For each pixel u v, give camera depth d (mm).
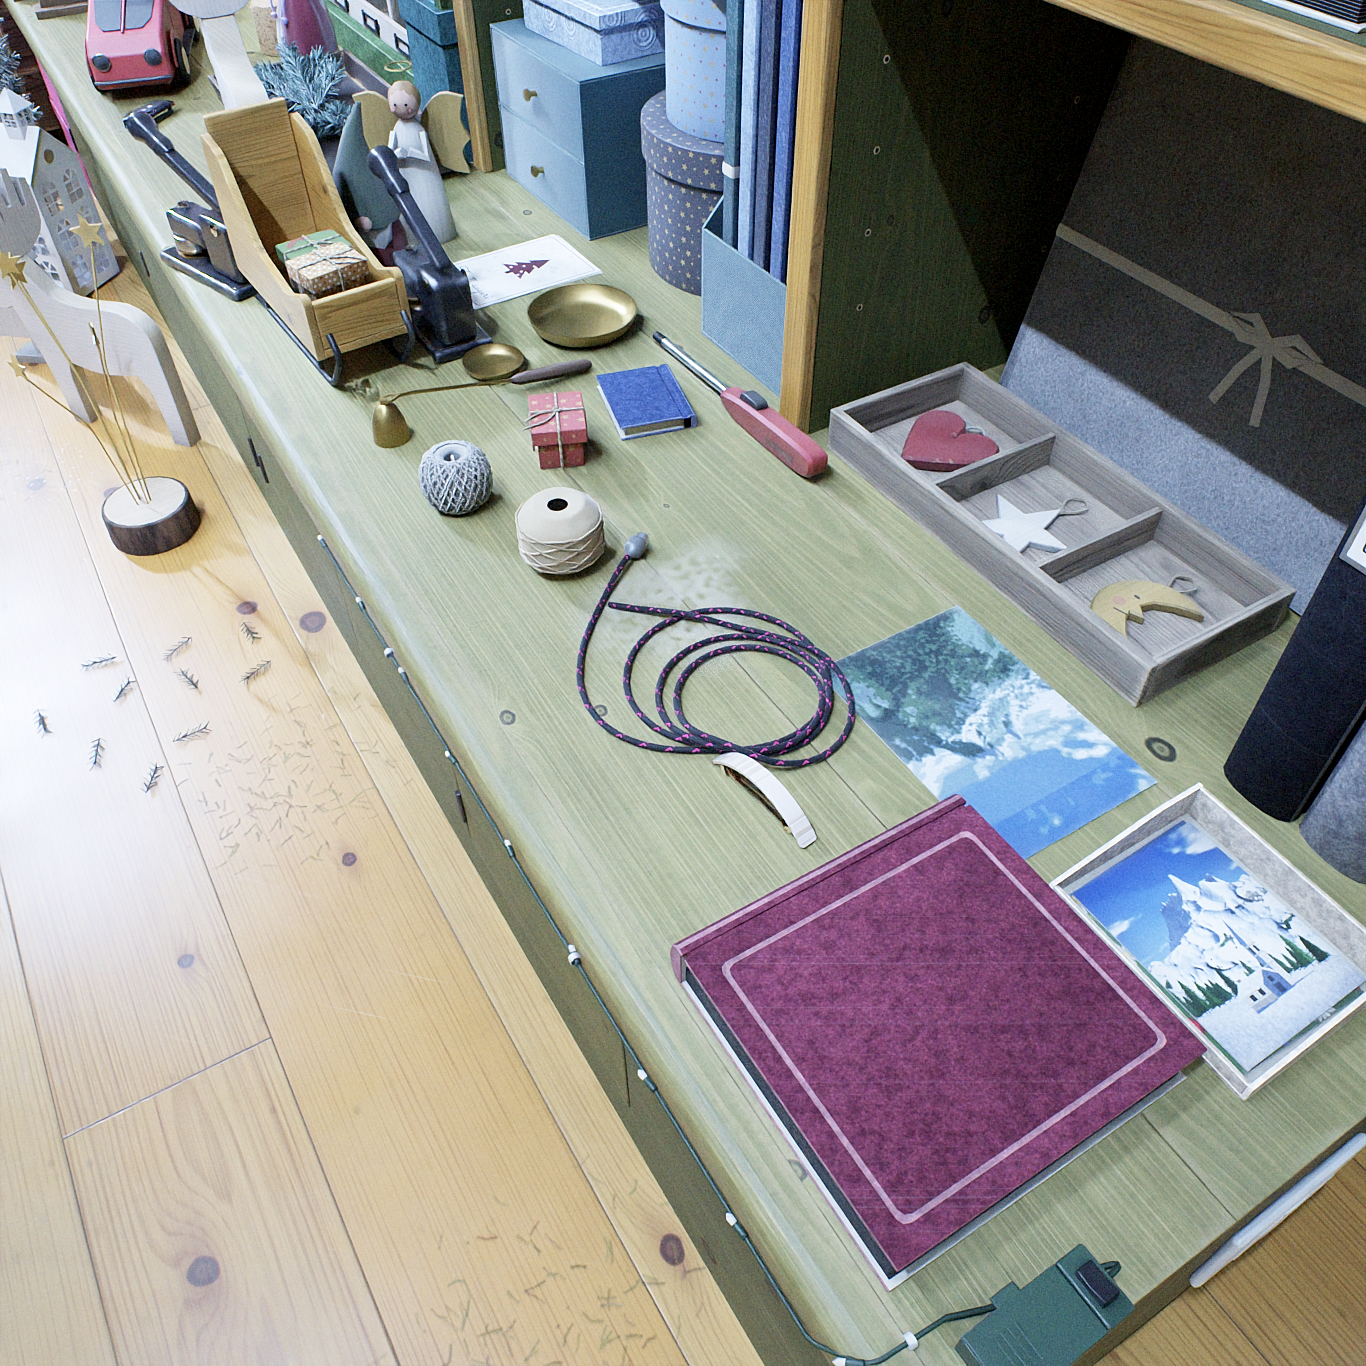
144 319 1622
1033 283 1036
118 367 1687
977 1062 570
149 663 1434
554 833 711
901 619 842
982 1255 539
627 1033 643
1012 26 840
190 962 1143
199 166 1421
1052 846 702
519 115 1298
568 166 1237
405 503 941
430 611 851
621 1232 964
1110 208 895
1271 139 779
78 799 1286
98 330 1647
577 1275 941
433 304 1063
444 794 1181
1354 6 500
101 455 1746
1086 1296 508
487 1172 999
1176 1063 568
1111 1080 563
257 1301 926
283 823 1262
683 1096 599
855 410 968
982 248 973
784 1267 543
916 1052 573
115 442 1769
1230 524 868
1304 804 702
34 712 1367
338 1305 924
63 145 1957
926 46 811
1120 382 922
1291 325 796
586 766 748
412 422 1022
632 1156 1009
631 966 647
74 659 1440
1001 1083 562
